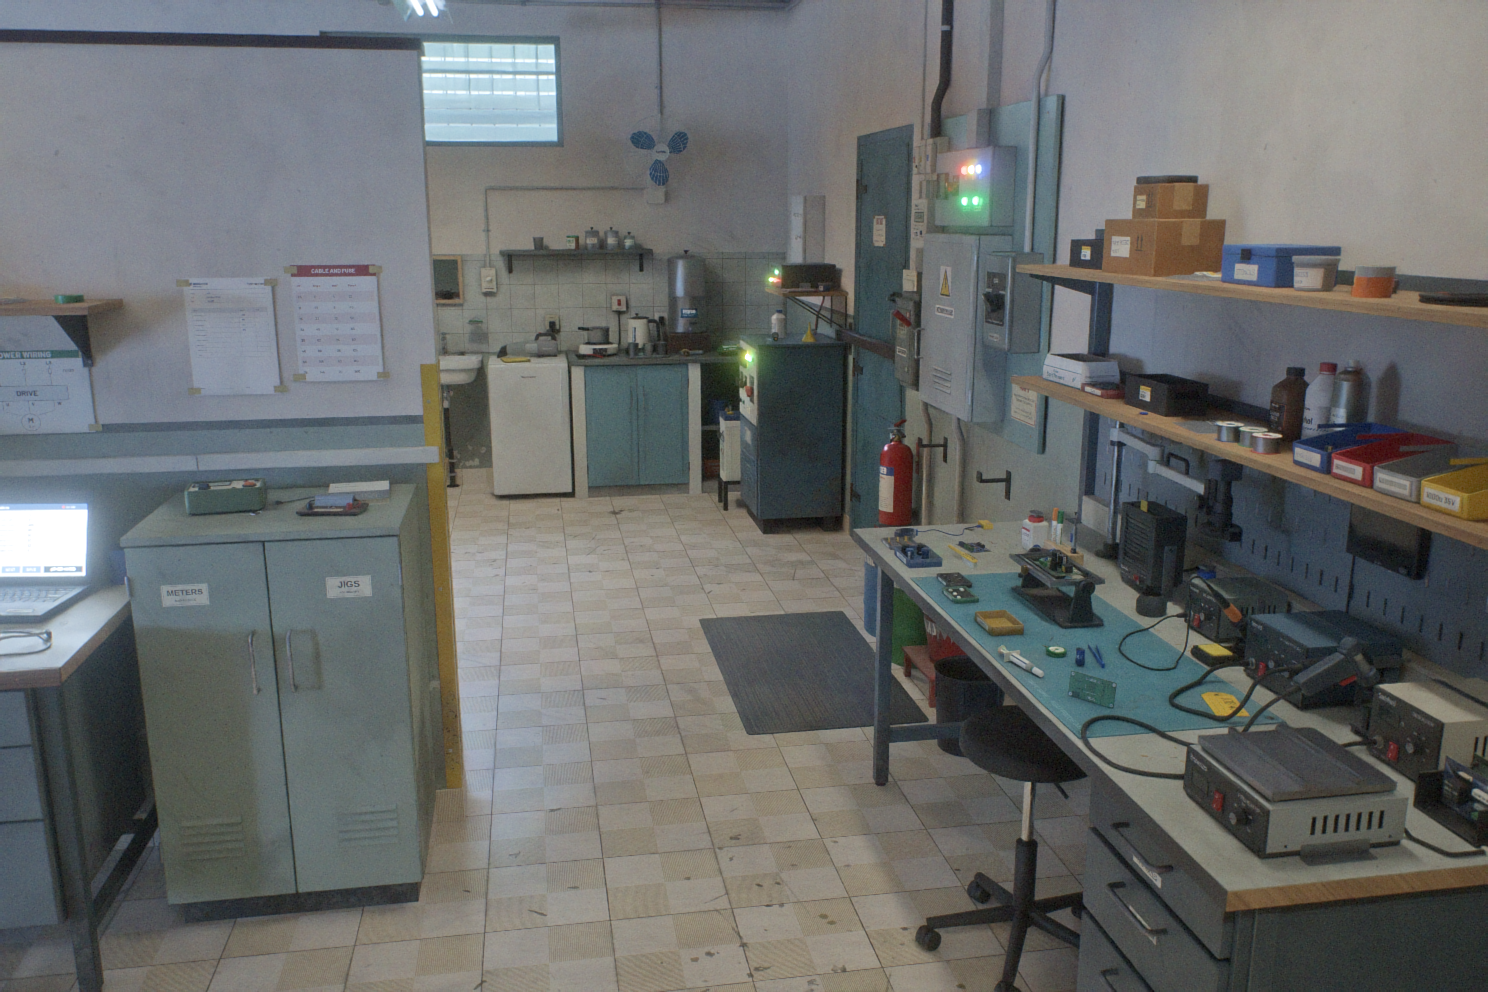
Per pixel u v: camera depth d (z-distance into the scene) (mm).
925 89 5074
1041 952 2888
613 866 3272
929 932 2888
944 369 4476
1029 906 2852
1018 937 2779
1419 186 2294
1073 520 3667
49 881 2623
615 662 4756
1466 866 1735
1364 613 2465
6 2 6837
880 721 3671
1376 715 2064
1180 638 2663
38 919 2638
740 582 5783
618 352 7689
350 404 3204
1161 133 3213
